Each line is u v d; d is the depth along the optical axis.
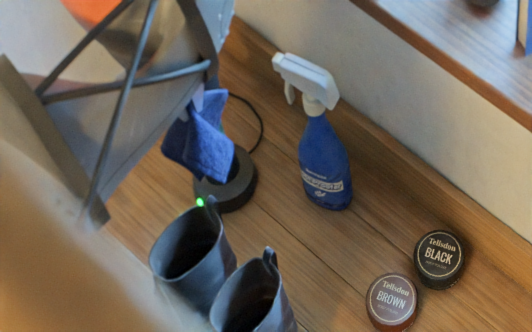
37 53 1.431
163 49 0.760
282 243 1.476
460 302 1.423
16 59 1.405
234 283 1.225
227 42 1.641
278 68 1.345
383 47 1.356
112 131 0.685
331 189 1.462
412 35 1.246
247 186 1.500
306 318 1.415
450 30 1.239
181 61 0.771
